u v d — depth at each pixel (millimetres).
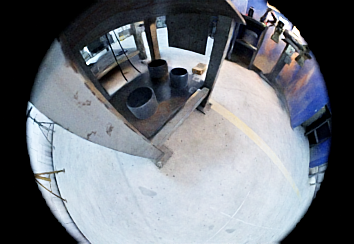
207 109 555
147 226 266
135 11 54
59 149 384
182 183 393
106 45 992
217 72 306
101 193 323
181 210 327
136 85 422
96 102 56
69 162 360
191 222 290
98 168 395
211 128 512
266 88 748
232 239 167
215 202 339
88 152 433
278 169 357
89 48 532
